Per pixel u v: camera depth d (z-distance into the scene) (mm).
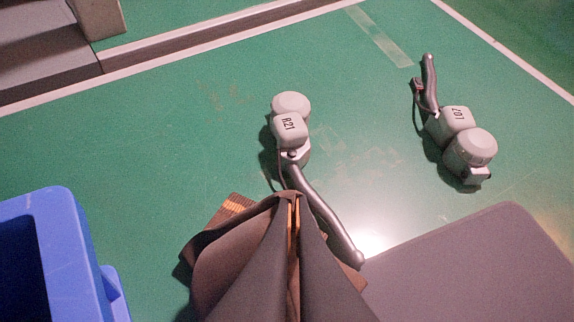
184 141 314
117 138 310
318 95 357
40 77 345
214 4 429
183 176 294
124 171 293
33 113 319
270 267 106
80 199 276
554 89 389
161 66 364
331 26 422
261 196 289
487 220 289
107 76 350
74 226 154
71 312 135
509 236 283
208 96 346
